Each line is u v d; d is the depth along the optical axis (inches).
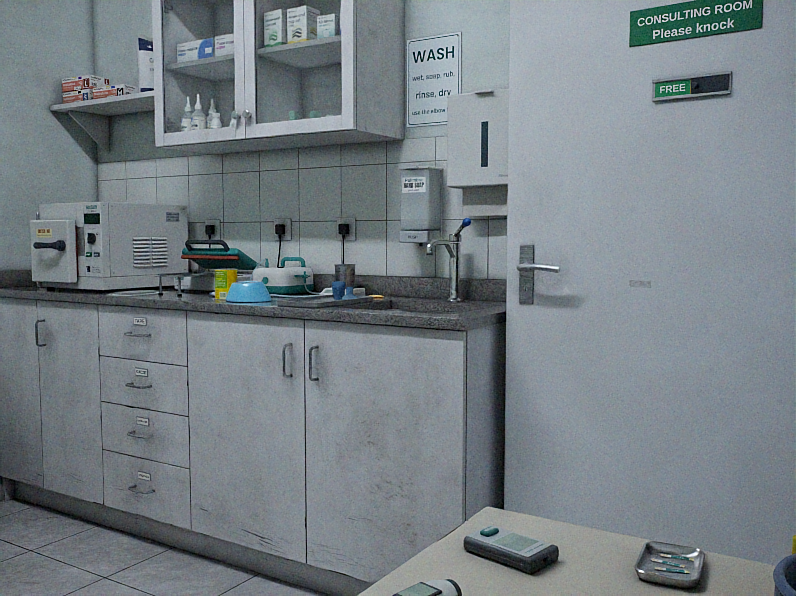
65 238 113.31
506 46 96.69
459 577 31.26
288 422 92.12
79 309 111.95
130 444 107.94
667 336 73.88
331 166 112.18
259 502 95.55
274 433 93.43
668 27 71.82
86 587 95.82
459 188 99.72
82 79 129.22
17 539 110.98
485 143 94.00
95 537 111.74
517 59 81.24
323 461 89.67
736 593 29.88
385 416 84.59
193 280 115.79
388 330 83.60
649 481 75.85
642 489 76.32
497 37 97.25
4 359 123.05
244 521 97.15
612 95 75.50
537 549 32.36
